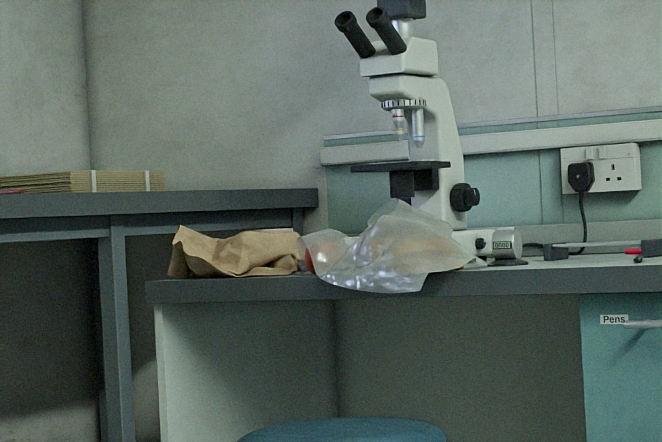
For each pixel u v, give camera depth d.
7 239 2.578
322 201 3.317
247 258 2.786
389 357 3.207
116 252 2.801
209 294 2.710
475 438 3.109
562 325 3.004
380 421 2.508
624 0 2.952
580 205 2.960
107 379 2.808
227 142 3.441
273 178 3.380
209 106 3.464
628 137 2.935
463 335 3.116
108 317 2.803
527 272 2.394
